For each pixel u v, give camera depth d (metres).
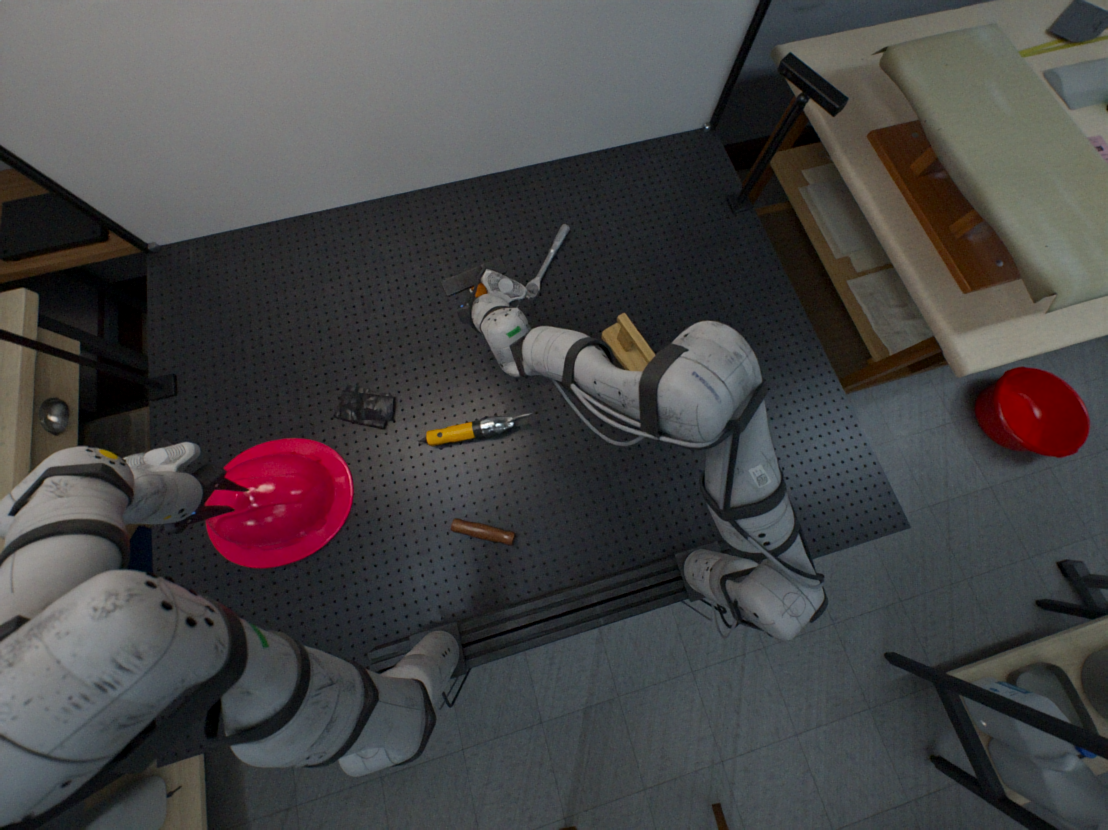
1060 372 1.875
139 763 0.241
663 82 1.078
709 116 1.225
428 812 1.411
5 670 0.204
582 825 1.406
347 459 0.974
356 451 0.980
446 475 0.967
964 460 1.760
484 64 0.916
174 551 0.915
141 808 1.139
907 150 1.071
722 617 0.780
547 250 1.135
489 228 1.152
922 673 1.393
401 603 0.892
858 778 1.451
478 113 1.019
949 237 1.000
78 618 0.218
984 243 0.996
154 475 0.520
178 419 0.996
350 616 0.884
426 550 0.921
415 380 1.029
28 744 0.197
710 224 1.164
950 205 1.025
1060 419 1.749
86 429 1.504
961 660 1.554
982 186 0.855
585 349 0.464
